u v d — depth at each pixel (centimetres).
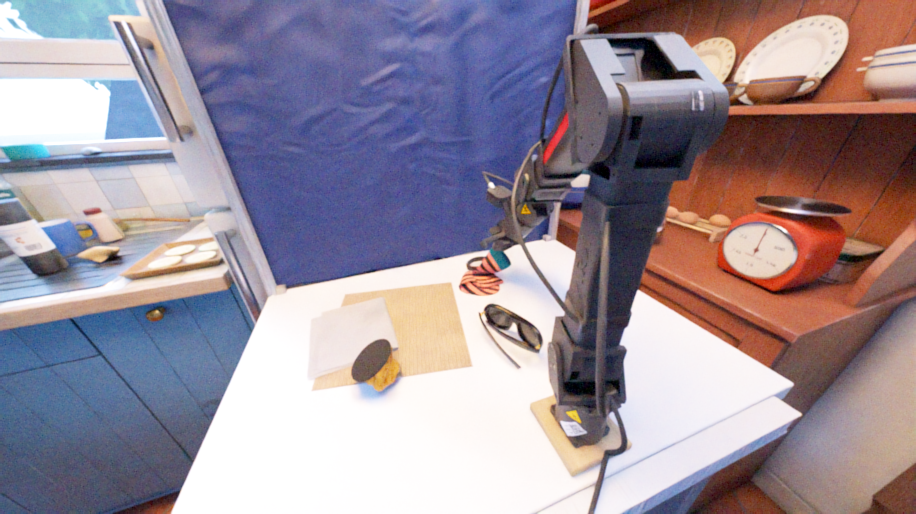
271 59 53.3
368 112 62.3
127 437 84.6
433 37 60.2
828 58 67.5
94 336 70.4
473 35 62.6
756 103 72.3
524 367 47.6
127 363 75.6
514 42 65.8
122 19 48.7
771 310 58.2
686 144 20.8
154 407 83.3
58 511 88.0
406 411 41.4
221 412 42.5
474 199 79.9
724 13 86.1
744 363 46.8
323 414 41.5
